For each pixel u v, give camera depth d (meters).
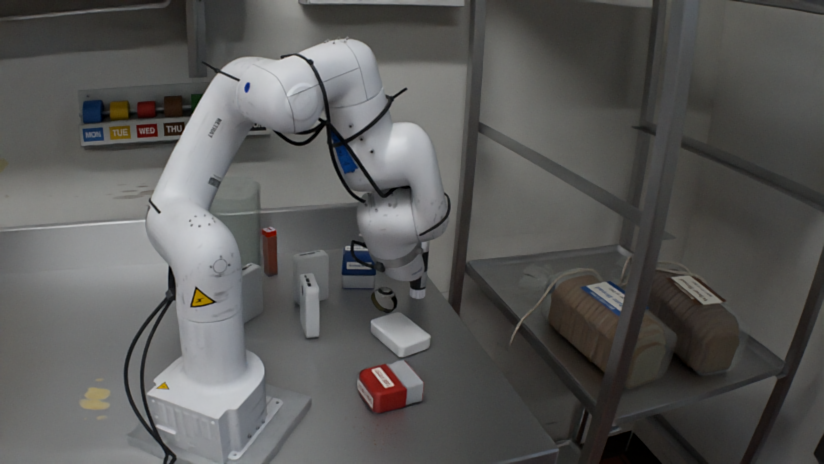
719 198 1.430
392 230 0.792
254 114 0.676
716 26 1.338
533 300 1.209
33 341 0.953
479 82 1.188
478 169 1.347
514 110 1.312
